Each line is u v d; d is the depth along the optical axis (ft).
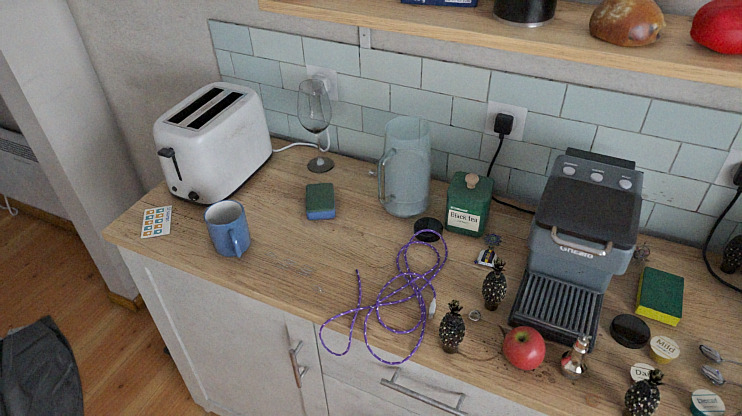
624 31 2.495
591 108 3.329
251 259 3.612
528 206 3.934
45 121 5.095
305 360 3.790
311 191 3.979
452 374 2.966
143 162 6.105
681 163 3.292
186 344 4.718
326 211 3.845
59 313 6.954
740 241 3.215
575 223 2.527
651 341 2.911
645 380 2.465
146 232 3.838
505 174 3.931
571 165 2.976
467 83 3.606
